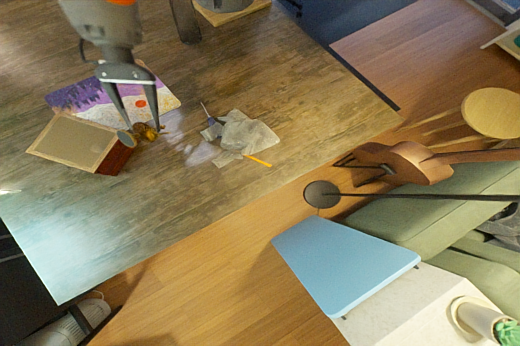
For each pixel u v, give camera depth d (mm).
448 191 793
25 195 524
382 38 1558
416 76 1491
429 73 1500
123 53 311
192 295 1122
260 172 558
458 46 1564
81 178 539
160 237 512
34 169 540
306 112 603
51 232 506
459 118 1424
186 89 608
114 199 529
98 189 534
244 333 1090
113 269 492
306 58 646
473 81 1497
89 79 603
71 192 530
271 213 1236
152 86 352
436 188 867
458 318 446
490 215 678
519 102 912
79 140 469
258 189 547
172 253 1168
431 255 643
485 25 1619
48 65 611
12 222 509
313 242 906
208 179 549
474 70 1519
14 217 511
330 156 574
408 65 1510
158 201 531
